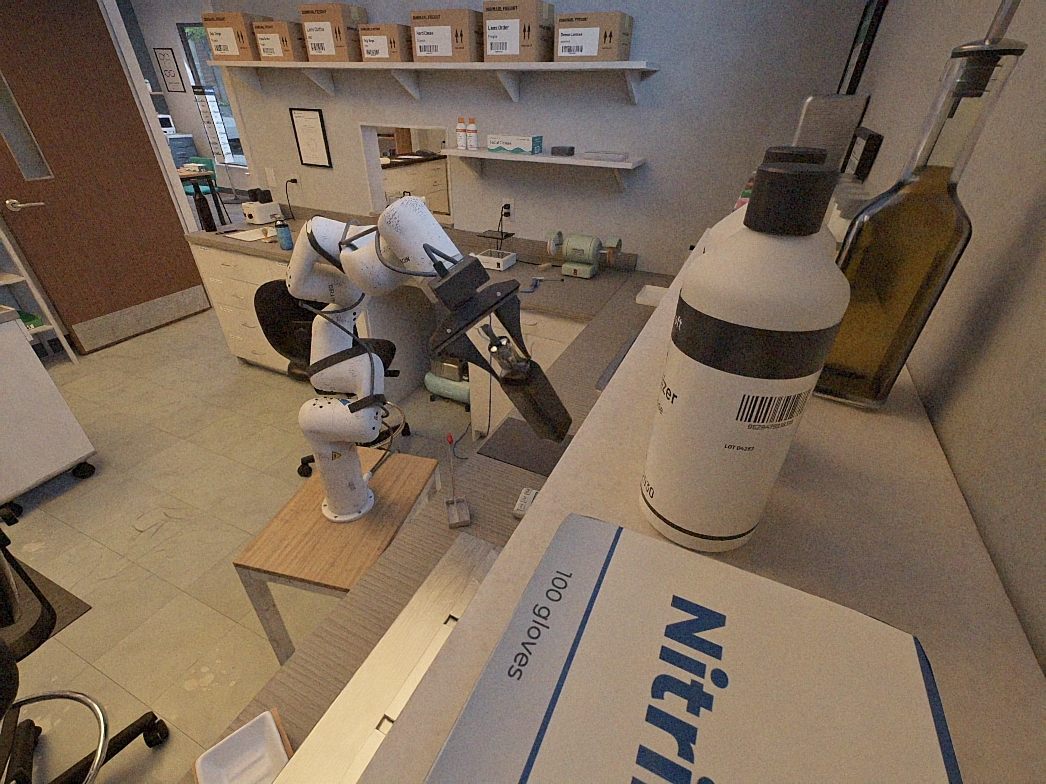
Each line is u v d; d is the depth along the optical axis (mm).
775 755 124
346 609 812
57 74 2995
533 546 259
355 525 1151
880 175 784
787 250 185
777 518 280
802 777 120
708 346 202
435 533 953
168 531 2105
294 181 3080
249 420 2809
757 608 158
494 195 2559
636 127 2117
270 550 1087
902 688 139
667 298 581
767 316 184
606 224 2375
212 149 7642
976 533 274
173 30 7474
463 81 2345
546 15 1970
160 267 3746
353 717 526
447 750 123
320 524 1153
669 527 259
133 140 3411
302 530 1137
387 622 793
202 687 1566
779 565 252
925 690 138
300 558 1069
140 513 2191
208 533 2097
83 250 3292
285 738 622
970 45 281
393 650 588
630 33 1930
